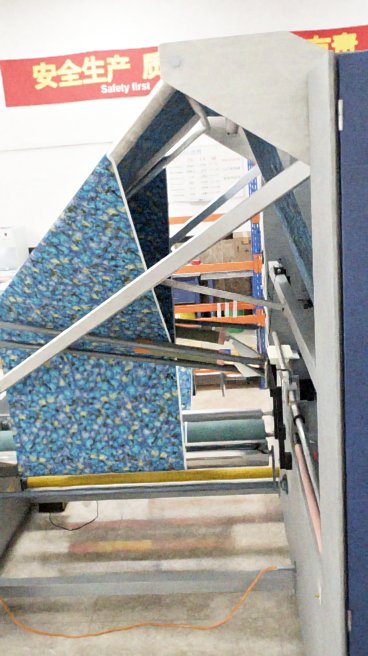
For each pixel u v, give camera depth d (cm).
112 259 206.2
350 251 115.0
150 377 264.4
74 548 325.1
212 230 159.7
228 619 265.0
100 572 303.6
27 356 265.7
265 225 350.6
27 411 271.9
